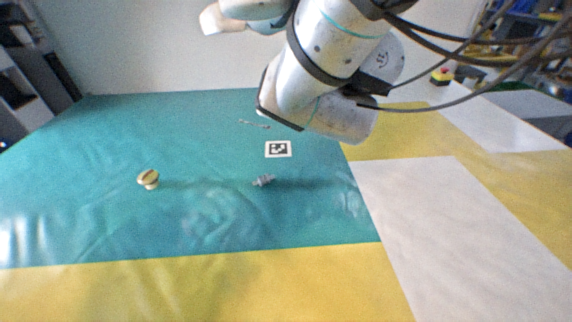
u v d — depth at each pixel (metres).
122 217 0.560
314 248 0.486
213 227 0.532
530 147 0.733
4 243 0.512
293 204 0.578
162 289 0.430
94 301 0.417
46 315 0.401
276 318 0.390
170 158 0.734
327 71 0.272
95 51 1.011
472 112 0.915
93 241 0.511
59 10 0.908
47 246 0.504
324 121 0.385
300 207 0.570
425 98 1.022
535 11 3.039
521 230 0.507
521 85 2.321
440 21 1.022
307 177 0.652
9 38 1.962
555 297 0.404
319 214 0.553
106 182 0.656
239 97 1.077
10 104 1.860
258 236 0.511
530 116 1.511
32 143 0.819
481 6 0.976
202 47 1.028
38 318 0.398
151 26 0.963
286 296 0.416
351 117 0.384
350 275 0.441
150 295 0.422
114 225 0.542
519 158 0.693
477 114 0.902
